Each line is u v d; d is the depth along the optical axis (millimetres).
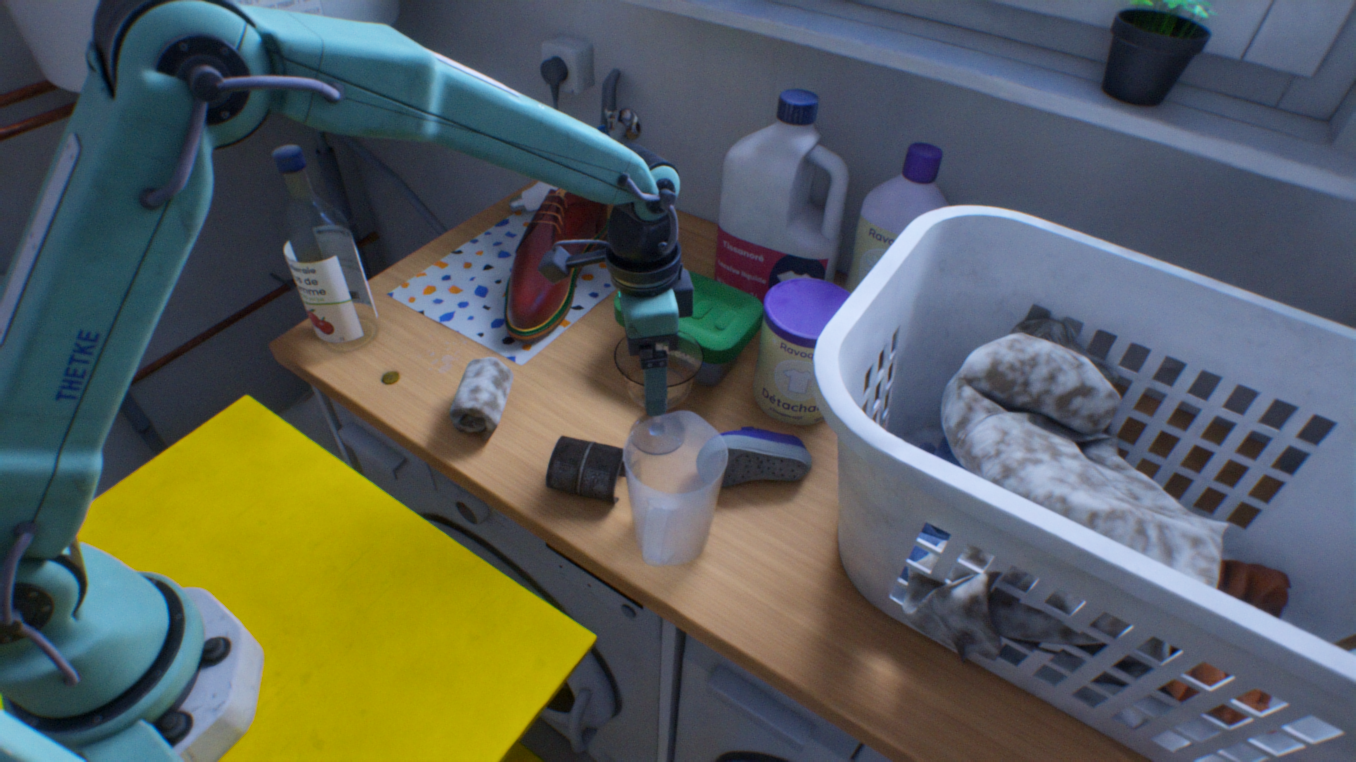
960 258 725
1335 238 686
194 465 760
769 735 828
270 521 712
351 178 1694
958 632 538
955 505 467
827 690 626
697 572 709
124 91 306
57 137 1153
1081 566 434
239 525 707
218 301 1535
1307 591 661
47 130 1137
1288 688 422
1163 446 837
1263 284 750
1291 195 689
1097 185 796
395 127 401
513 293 944
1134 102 689
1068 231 684
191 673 518
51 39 834
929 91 846
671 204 583
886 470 487
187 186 343
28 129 1053
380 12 1015
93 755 465
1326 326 590
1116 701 547
